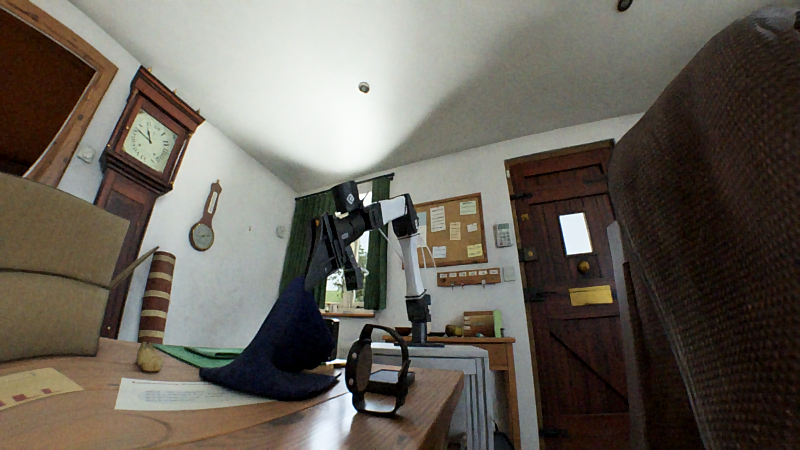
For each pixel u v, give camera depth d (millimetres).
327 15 1234
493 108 1757
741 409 87
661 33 1118
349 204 518
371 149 2214
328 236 441
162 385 196
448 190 2116
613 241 325
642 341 169
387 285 2053
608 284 1437
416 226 818
